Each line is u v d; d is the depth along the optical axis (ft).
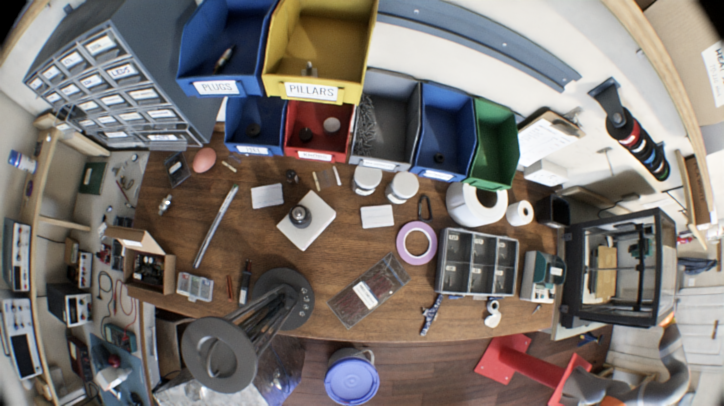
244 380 0.636
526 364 4.217
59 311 1.335
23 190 0.884
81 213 2.058
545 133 1.490
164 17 0.552
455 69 1.205
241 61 0.801
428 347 5.036
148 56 0.581
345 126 1.455
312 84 0.741
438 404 4.863
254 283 1.961
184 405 1.799
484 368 5.122
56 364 1.138
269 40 0.637
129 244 1.556
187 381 1.881
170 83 0.800
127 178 2.298
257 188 2.047
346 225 2.153
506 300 2.304
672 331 1.159
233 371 0.640
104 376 1.512
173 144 1.985
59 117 1.150
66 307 1.387
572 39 0.692
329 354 4.703
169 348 3.425
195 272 1.880
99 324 1.919
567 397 2.733
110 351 1.890
